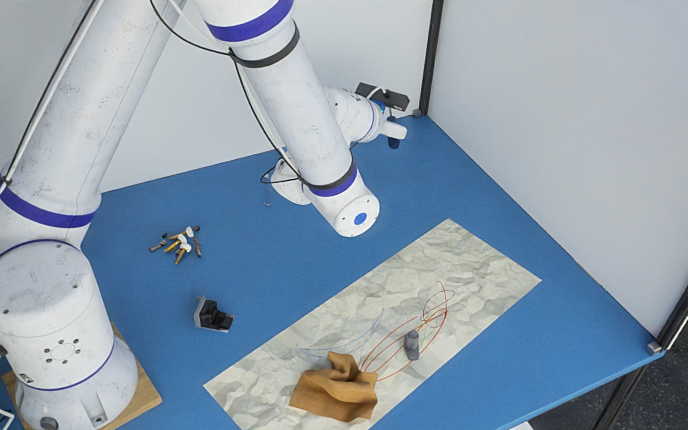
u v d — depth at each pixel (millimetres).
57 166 993
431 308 1315
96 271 1362
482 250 1443
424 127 1796
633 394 2122
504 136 1541
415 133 1773
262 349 1228
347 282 1361
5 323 898
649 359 1245
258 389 1163
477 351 1240
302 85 977
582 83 1266
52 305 910
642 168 1189
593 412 2068
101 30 916
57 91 959
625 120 1194
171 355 1212
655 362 2219
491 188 1607
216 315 1274
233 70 1499
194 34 1401
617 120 1211
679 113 1085
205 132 1572
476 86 1588
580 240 1397
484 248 1448
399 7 1593
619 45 1160
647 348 1247
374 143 1733
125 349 1136
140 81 982
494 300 1336
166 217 1492
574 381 1197
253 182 1596
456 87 1669
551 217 1464
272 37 895
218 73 1486
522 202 1547
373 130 1366
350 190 1182
